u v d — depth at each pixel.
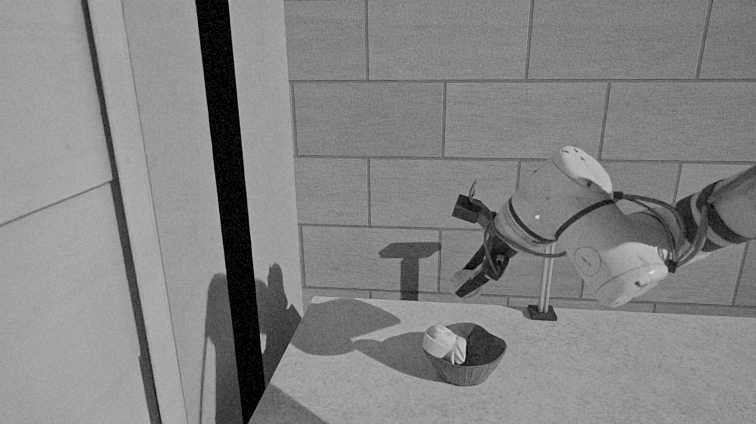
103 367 0.644
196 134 0.815
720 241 0.677
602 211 0.696
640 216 0.725
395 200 1.386
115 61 0.605
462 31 1.230
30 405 0.527
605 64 1.216
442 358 1.014
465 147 1.318
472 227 1.385
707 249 0.700
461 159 1.329
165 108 0.719
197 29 0.808
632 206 1.316
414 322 1.207
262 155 1.132
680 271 1.356
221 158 0.913
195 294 0.826
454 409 0.913
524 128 1.285
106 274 0.645
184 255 0.785
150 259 0.692
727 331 1.156
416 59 1.263
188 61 0.782
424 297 1.469
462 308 1.270
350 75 1.294
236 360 1.010
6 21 0.475
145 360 0.755
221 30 0.899
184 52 0.769
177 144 0.755
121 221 0.673
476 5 1.208
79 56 0.573
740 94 1.202
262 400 0.941
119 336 0.675
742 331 1.155
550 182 0.734
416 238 1.414
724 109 1.217
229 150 0.948
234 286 0.990
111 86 0.599
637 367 1.028
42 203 0.524
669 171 1.277
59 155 0.546
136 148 0.653
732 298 1.363
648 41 1.189
